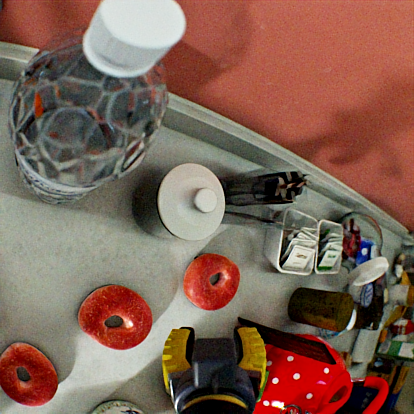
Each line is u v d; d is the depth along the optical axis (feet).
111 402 0.998
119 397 1.058
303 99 0.937
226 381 0.419
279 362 1.359
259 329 1.336
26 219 0.913
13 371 0.748
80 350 0.991
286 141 1.335
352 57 0.632
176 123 1.204
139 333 1.062
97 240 1.078
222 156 1.451
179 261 1.286
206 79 0.929
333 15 0.498
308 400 1.158
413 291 2.569
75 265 1.019
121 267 1.130
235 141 1.309
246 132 1.287
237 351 0.706
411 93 0.672
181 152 1.315
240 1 0.534
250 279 1.528
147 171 1.215
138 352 1.140
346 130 1.078
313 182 1.709
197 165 1.020
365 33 0.516
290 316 1.704
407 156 1.123
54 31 0.656
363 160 1.333
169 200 0.940
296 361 1.328
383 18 0.433
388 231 2.908
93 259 1.064
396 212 2.229
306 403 1.154
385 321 2.993
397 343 2.660
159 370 1.190
